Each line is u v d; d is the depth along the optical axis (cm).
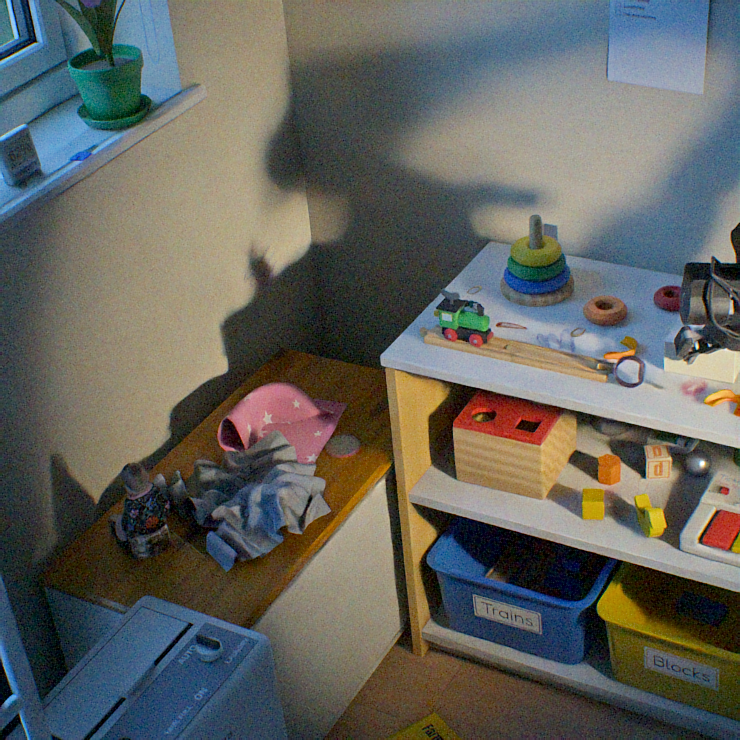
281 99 244.7
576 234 233.8
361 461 224.3
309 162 254.0
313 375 246.4
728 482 214.5
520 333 214.2
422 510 232.6
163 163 219.4
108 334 216.2
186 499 211.3
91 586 204.6
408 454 223.4
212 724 172.7
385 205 250.5
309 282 265.8
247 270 246.5
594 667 231.8
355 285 263.9
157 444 233.5
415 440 224.6
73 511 217.5
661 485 222.1
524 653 235.9
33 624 214.5
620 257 231.9
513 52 221.9
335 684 227.4
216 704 173.0
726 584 203.3
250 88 235.8
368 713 235.7
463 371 206.9
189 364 236.9
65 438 212.3
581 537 213.4
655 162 219.6
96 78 203.6
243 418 227.2
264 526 206.9
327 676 224.2
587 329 213.5
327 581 217.5
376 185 249.2
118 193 211.4
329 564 216.9
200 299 235.8
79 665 179.8
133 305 220.2
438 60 229.5
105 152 203.1
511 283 221.0
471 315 208.8
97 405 217.4
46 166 199.6
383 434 229.9
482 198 239.4
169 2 212.4
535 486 220.6
